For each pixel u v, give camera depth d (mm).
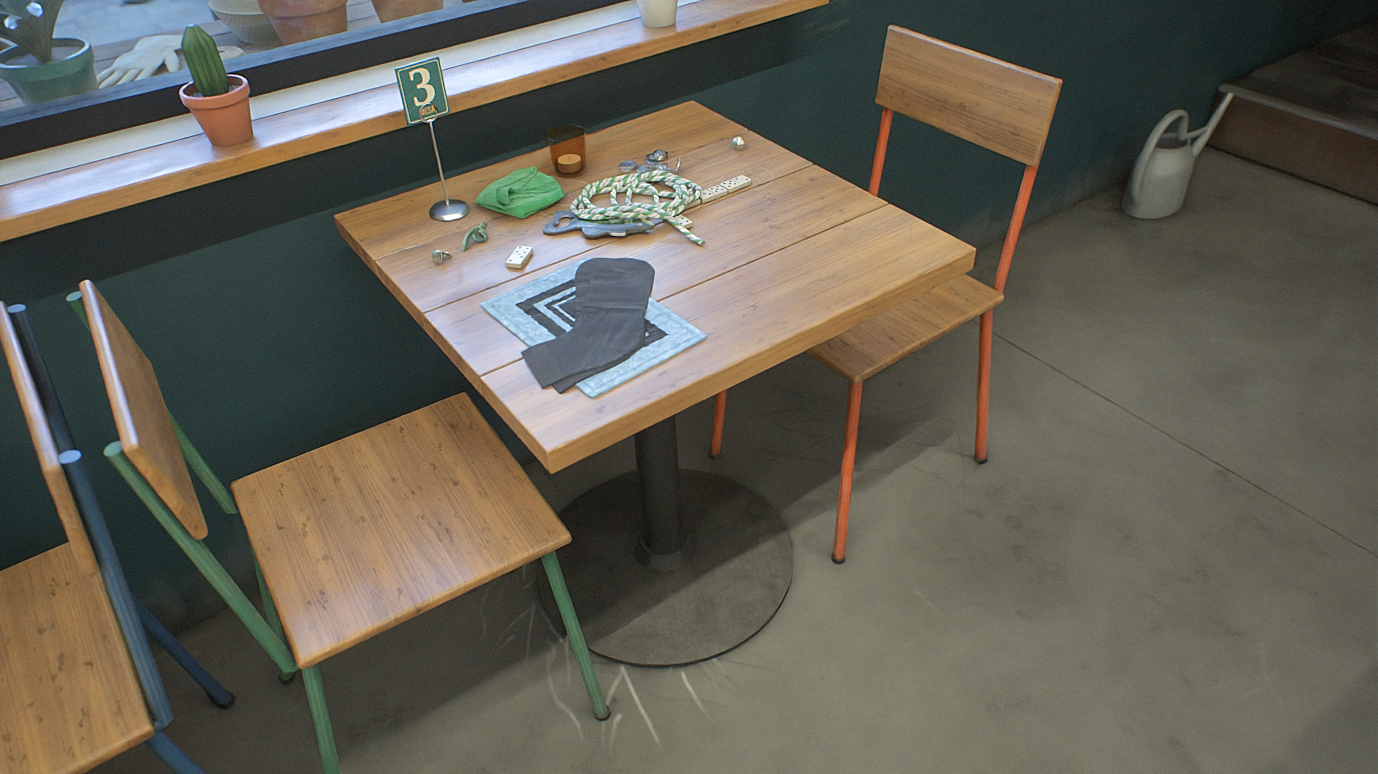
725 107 1996
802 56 2048
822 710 1670
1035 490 2055
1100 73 2717
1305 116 2957
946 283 1849
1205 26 2912
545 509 1428
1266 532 1942
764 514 2000
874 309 1323
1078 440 2169
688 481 2080
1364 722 1619
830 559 1930
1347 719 1624
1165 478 2068
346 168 1596
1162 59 2866
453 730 1669
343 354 1765
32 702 1208
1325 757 1574
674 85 1894
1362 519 1959
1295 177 3060
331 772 1393
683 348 1230
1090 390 2300
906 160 2417
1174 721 1631
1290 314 2503
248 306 1616
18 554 1602
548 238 1464
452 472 1497
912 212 2536
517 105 1719
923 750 1606
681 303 1315
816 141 2199
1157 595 1832
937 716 1653
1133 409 2242
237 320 1618
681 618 1796
